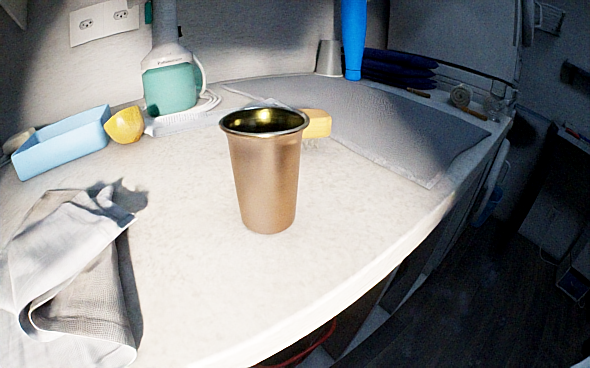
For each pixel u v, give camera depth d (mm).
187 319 87
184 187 174
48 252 78
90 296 72
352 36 541
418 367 658
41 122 327
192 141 249
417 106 406
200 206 156
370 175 195
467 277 1018
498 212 1400
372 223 146
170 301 93
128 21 365
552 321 575
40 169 179
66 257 75
